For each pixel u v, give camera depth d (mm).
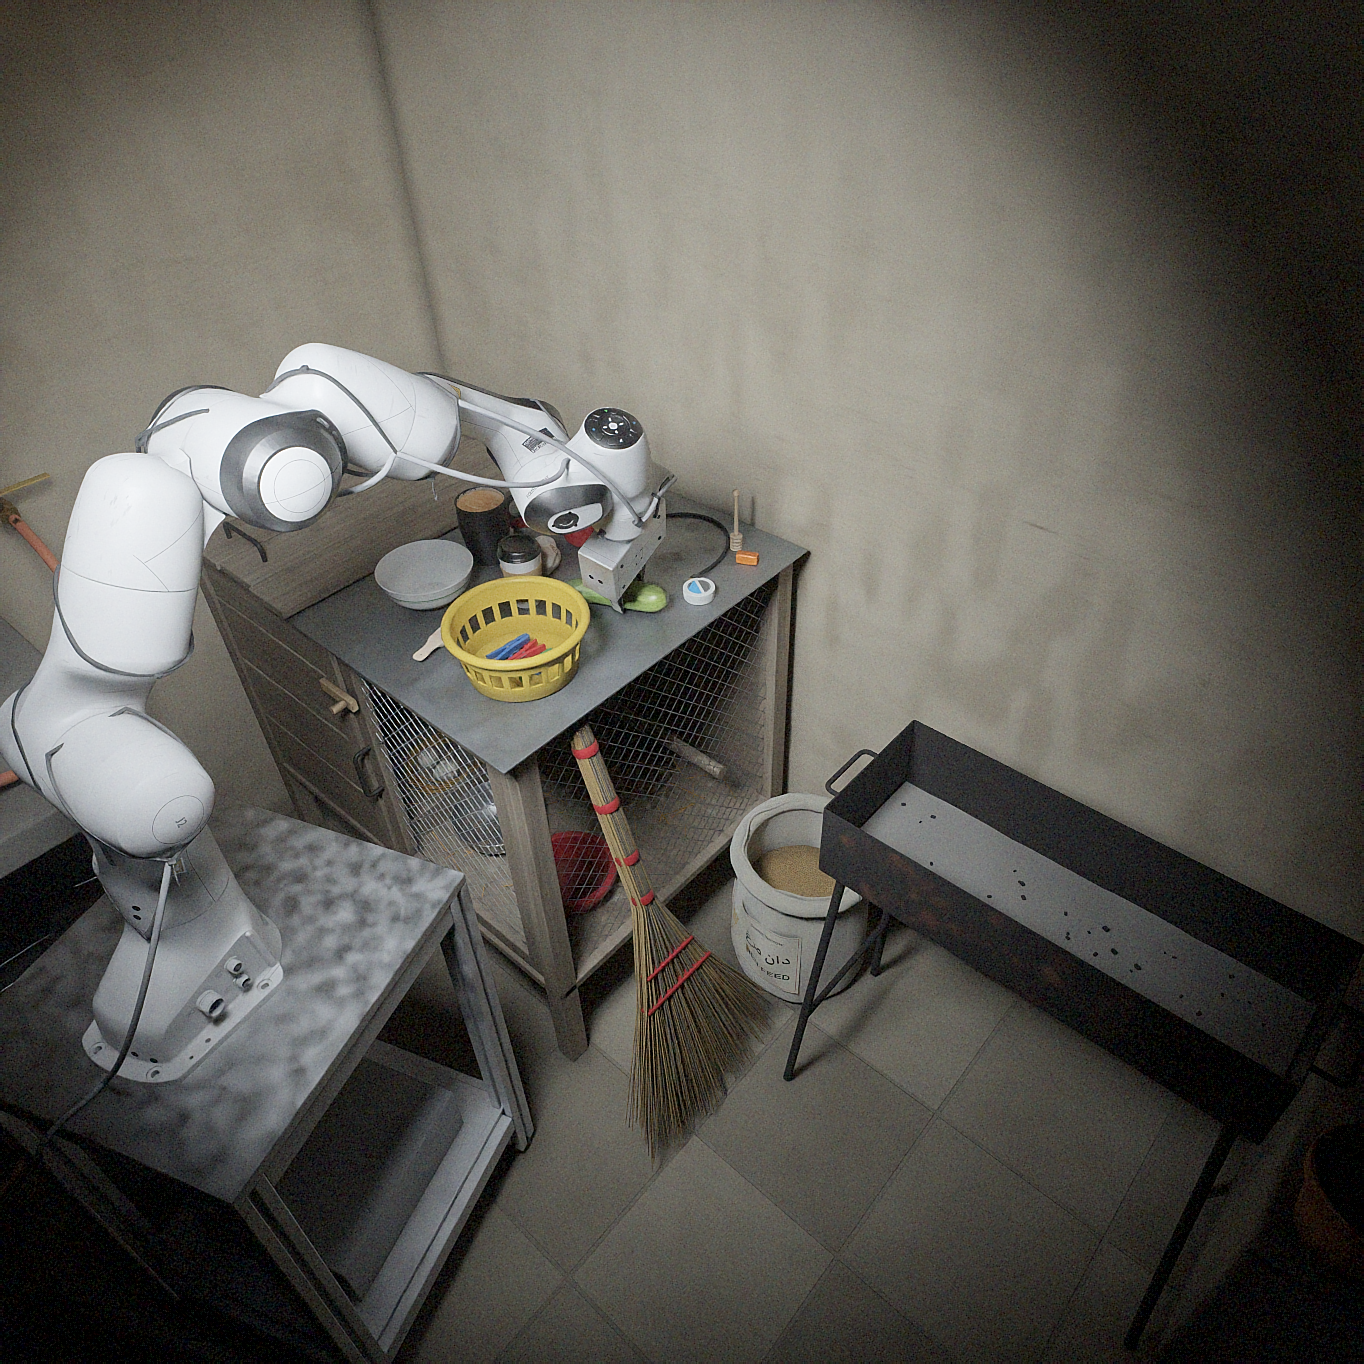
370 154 1843
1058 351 1237
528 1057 1877
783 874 1945
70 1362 1543
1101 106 1074
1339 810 1304
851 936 1837
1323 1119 1330
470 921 1340
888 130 1239
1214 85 1001
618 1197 1686
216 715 2095
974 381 1333
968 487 1423
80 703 957
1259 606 1235
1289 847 1380
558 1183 1706
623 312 1703
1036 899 1396
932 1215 1651
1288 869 1399
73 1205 1349
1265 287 1058
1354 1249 1133
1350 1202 1249
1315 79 949
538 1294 1583
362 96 1790
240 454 883
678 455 1795
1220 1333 1338
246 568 1657
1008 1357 1504
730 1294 1575
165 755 932
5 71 1414
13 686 1508
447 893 1270
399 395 1014
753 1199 1677
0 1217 1627
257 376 1856
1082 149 1106
